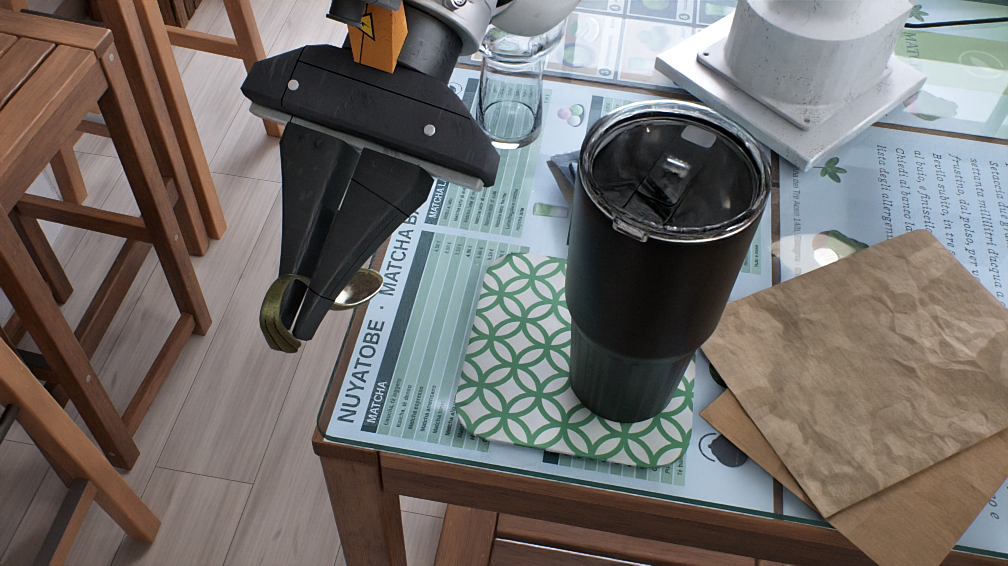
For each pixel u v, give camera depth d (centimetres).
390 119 47.8
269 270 204.9
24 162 126.1
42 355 152.1
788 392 64.5
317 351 192.1
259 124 233.7
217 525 168.1
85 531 166.5
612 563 90.2
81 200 214.2
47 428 129.8
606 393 59.5
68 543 139.8
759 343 67.1
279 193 219.3
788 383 65.0
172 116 184.7
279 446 178.4
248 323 195.9
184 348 191.4
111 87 142.0
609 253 48.4
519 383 64.1
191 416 181.7
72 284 200.6
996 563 58.9
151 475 173.7
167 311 197.0
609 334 53.3
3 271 128.3
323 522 169.2
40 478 172.5
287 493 172.4
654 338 52.4
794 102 80.4
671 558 90.7
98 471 144.3
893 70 85.1
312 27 258.8
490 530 91.8
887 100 82.5
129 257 174.2
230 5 199.5
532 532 91.8
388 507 71.4
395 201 48.0
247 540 166.6
